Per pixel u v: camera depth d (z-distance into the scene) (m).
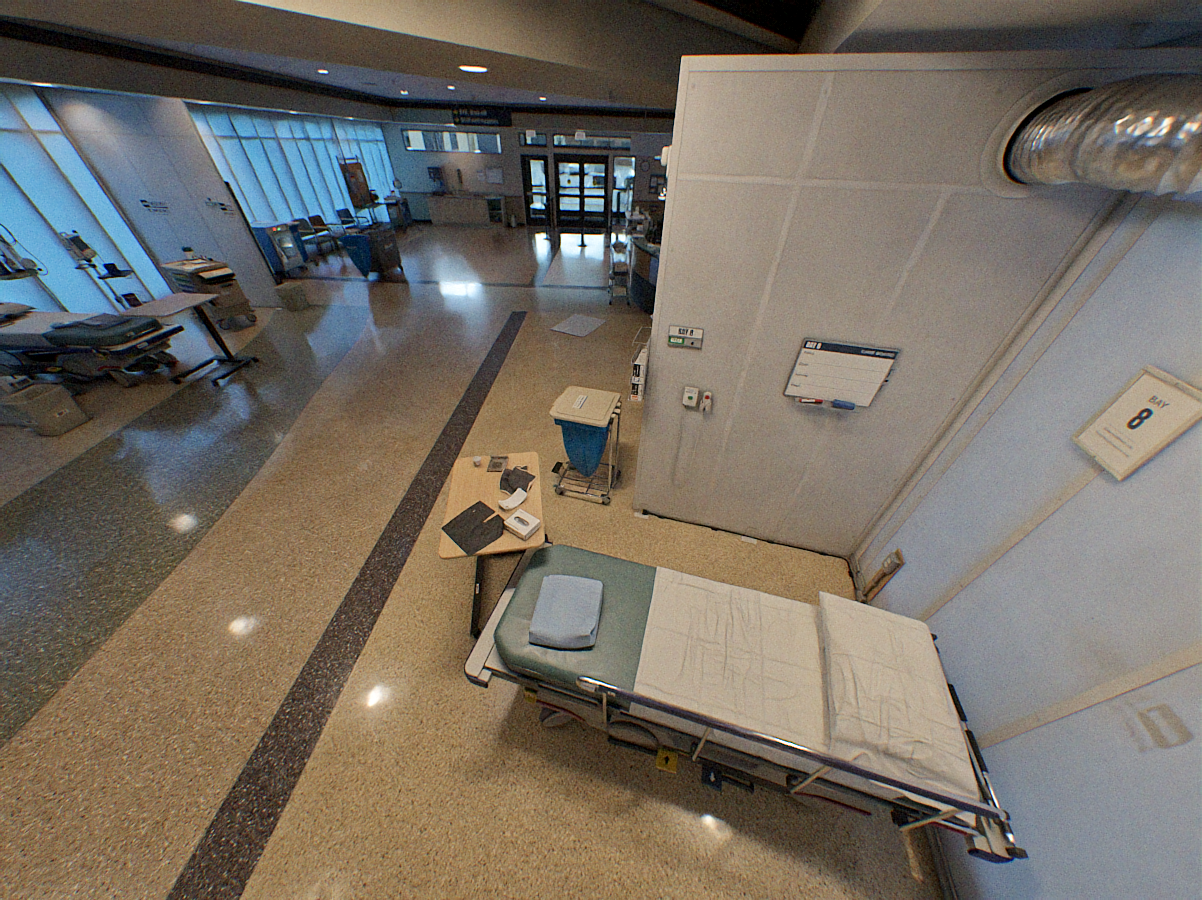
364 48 1.961
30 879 1.586
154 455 3.633
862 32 1.398
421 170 13.134
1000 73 1.356
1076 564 1.363
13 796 1.777
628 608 1.796
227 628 2.392
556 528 3.087
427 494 3.340
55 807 1.752
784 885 1.626
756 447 2.568
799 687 1.552
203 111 7.002
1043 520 1.507
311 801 1.786
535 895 1.583
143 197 5.750
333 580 2.669
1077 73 1.311
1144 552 1.181
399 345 5.720
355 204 11.093
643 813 1.785
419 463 3.656
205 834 1.695
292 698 2.106
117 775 1.841
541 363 5.397
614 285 7.874
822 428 2.354
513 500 2.105
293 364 5.145
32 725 1.985
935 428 2.170
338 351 5.497
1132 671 1.152
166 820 1.726
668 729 1.549
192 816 1.738
